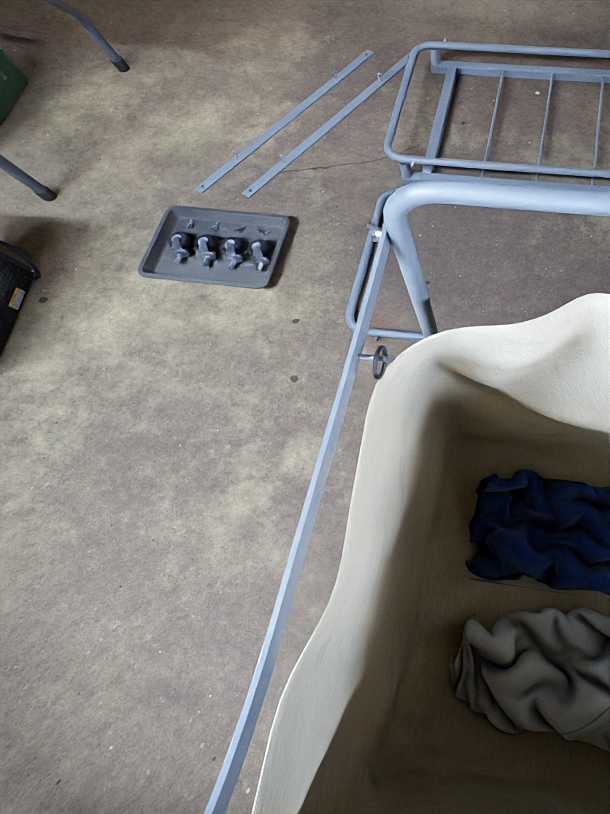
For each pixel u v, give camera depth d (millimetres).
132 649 997
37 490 1122
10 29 1683
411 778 765
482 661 848
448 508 969
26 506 1110
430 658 881
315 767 487
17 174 1346
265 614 1006
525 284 1271
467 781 777
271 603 1013
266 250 1309
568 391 637
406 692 853
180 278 1283
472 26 1645
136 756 943
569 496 922
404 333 1211
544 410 651
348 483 1097
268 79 1589
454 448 1008
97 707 971
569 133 1455
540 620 836
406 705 851
